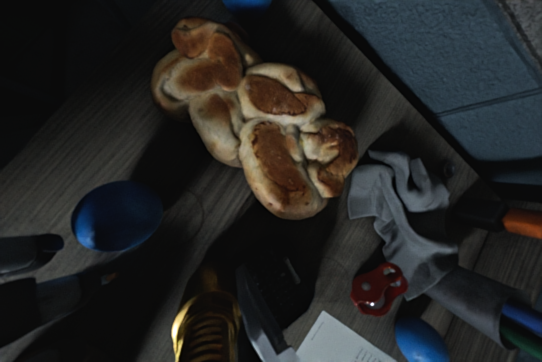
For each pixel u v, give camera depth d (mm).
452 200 321
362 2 253
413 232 242
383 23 260
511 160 333
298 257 219
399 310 289
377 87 271
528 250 298
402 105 285
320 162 174
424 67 280
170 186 194
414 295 270
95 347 178
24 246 108
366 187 247
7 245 102
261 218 223
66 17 755
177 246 197
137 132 185
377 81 271
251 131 153
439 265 263
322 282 249
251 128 153
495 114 281
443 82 283
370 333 273
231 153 153
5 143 606
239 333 180
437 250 274
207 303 144
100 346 179
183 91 137
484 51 226
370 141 269
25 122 700
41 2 677
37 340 165
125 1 644
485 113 288
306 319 242
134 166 185
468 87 270
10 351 160
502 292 208
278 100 157
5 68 695
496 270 314
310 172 169
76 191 172
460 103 296
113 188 140
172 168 195
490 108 278
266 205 162
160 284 193
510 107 262
